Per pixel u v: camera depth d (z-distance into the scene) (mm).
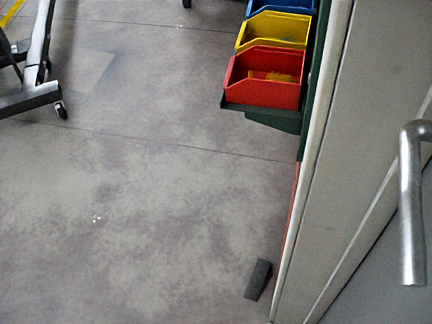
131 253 1333
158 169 1498
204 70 1749
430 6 273
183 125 1598
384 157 429
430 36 293
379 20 294
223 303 1233
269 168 1476
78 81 1760
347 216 553
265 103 620
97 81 1752
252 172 1471
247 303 1229
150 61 1797
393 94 353
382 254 524
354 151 433
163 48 1837
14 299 1262
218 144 1542
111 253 1336
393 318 419
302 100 630
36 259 1334
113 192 1457
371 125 393
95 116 1648
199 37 1864
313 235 626
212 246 1333
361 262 649
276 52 618
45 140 1598
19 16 2057
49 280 1294
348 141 422
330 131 416
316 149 456
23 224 1406
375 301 511
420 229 240
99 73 1778
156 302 1244
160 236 1360
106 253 1337
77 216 1413
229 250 1323
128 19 1967
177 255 1322
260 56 636
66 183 1487
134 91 1707
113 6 2034
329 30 332
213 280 1273
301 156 619
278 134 1553
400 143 277
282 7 669
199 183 1459
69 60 1837
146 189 1457
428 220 373
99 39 1901
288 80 643
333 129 412
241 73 663
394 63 324
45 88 1544
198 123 1599
